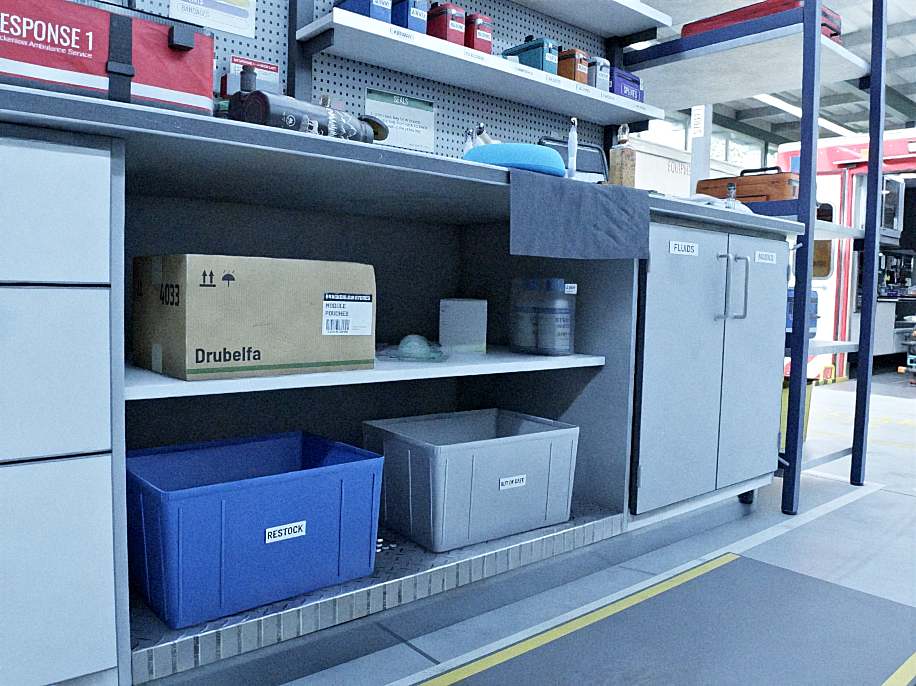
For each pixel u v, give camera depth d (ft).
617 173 5.727
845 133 32.355
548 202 4.557
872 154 8.219
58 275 2.913
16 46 2.880
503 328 6.642
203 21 5.472
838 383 18.813
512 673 4.097
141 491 3.619
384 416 6.621
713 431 6.317
